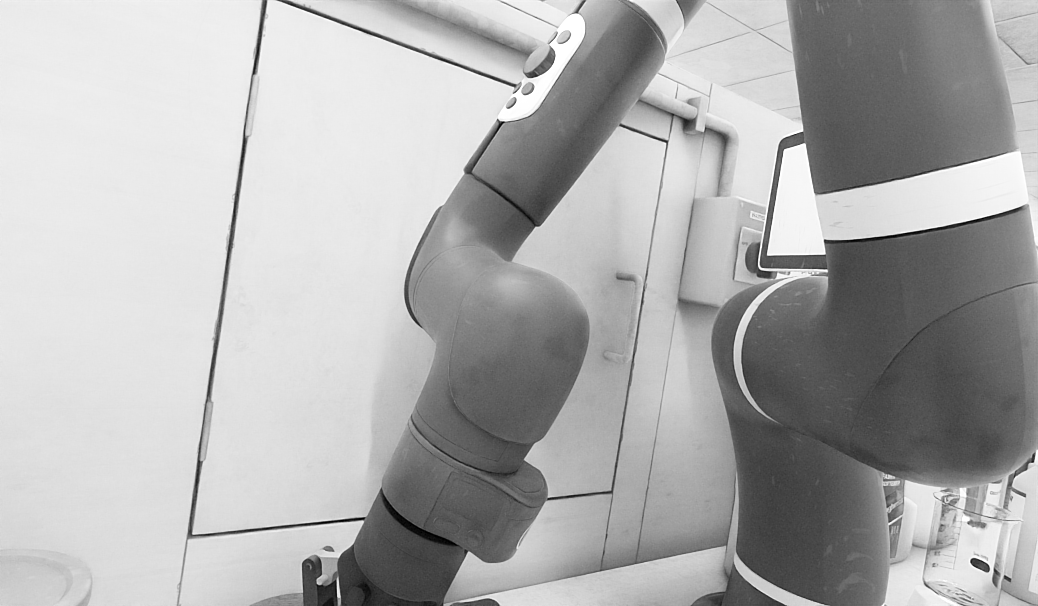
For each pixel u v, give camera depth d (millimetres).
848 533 514
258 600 511
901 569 878
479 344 348
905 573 866
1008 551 852
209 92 452
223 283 487
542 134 461
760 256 689
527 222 489
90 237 420
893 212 323
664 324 756
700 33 3403
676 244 753
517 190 467
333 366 526
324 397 525
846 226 347
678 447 796
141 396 448
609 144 675
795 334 426
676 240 752
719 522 863
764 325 464
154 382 451
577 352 364
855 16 316
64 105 405
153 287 445
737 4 3016
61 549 430
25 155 397
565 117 460
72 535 433
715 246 720
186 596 479
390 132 533
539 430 364
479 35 571
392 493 369
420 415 371
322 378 522
